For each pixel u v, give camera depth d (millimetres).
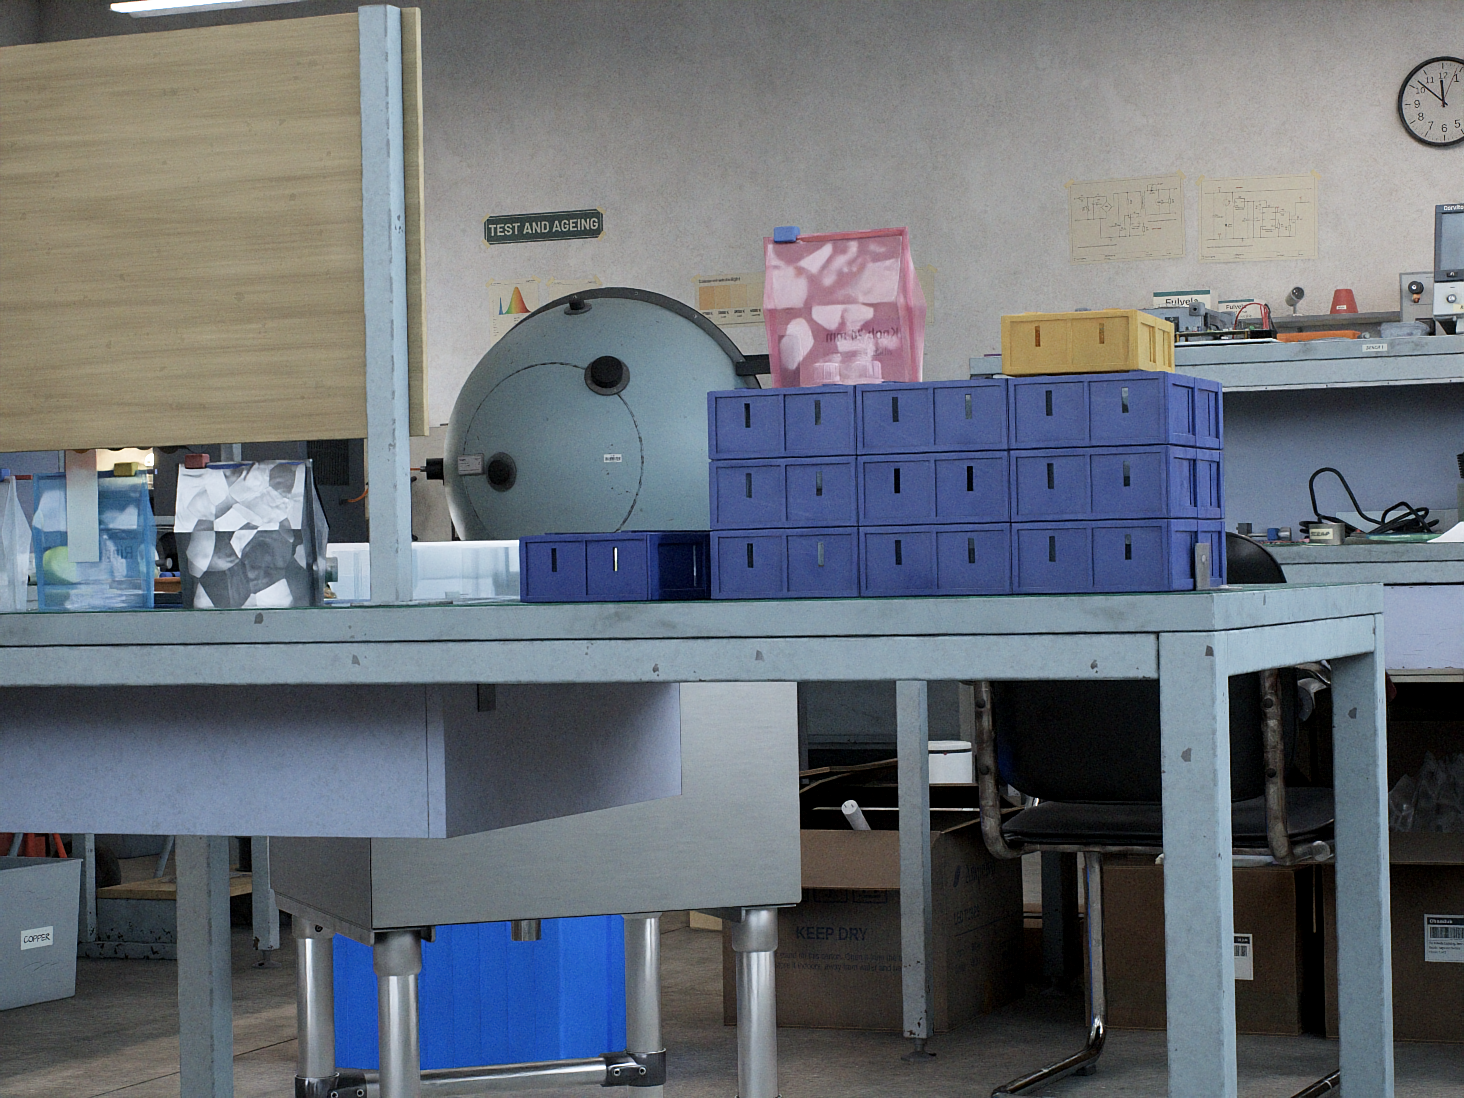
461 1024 4992
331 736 2598
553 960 4919
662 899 3301
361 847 3220
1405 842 5061
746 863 3334
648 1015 3708
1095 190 11315
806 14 11728
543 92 12134
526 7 12160
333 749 2597
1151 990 5291
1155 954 5287
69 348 2570
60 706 2696
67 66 2570
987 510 2271
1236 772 4391
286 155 2494
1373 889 2727
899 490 2386
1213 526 2336
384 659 2433
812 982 5400
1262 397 5602
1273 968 5208
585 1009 4981
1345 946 2736
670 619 2342
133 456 12800
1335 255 10994
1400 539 5082
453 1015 4997
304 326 2488
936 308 11542
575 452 9045
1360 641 2667
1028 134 11408
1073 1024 5395
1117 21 11283
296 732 2610
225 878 3191
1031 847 4612
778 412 2331
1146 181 11245
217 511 2570
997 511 2268
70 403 2570
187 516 2576
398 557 2431
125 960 6591
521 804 2686
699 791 3317
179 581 3010
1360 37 10958
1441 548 4723
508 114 12191
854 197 11660
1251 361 5250
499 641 2397
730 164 11845
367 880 3199
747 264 11820
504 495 9142
